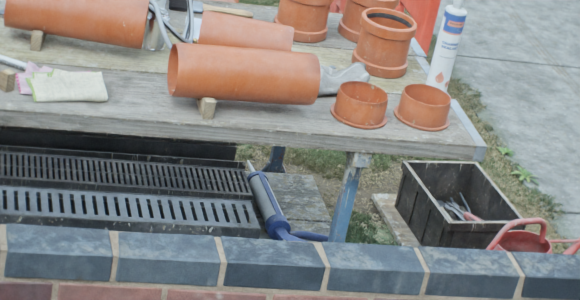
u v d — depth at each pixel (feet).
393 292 9.319
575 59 18.452
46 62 9.127
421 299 9.415
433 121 9.325
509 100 16.695
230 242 9.124
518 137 15.762
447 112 9.382
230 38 9.236
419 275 9.294
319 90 9.418
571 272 9.659
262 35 9.262
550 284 9.577
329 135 8.997
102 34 9.227
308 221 10.652
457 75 17.083
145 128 8.686
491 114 16.202
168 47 9.267
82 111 8.586
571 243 13.697
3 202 9.651
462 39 18.268
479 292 9.483
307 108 9.280
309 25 10.264
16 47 9.246
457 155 9.289
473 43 18.216
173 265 8.831
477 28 18.767
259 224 10.463
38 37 9.202
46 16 9.149
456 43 9.649
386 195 13.717
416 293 9.365
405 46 9.964
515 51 18.263
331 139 9.016
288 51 8.995
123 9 9.197
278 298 9.143
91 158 10.232
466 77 17.083
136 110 8.747
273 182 11.111
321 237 10.343
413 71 10.236
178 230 9.646
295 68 8.879
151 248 8.864
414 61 10.419
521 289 9.559
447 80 9.793
